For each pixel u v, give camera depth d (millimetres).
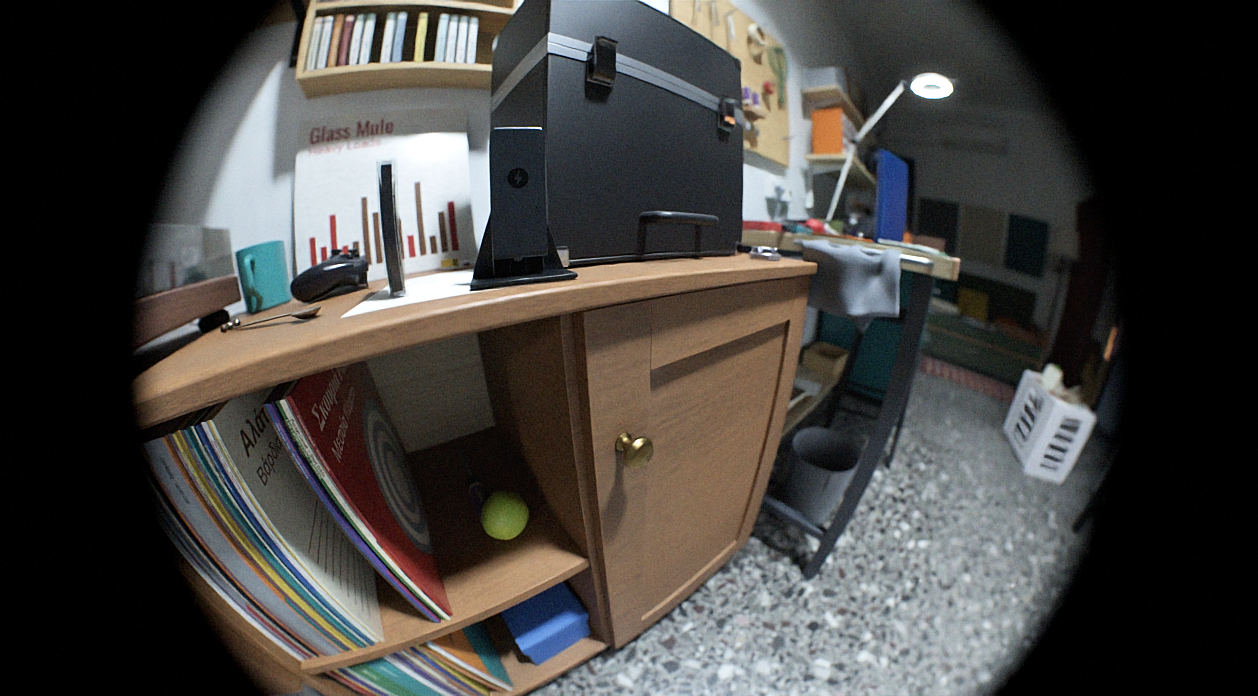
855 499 585
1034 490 671
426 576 267
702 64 337
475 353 598
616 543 362
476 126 479
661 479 392
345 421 240
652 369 309
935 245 1109
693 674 511
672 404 358
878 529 818
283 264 278
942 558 624
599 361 266
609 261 344
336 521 177
